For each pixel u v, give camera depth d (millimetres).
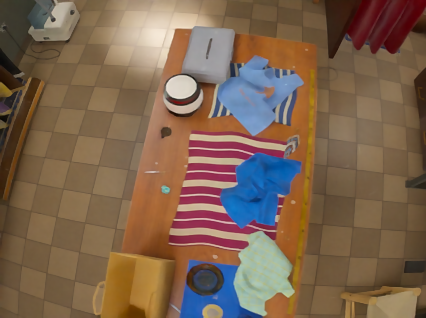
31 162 2126
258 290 1041
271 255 1083
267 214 1135
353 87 2308
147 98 2271
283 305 1048
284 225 1136
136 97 2274
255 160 1199
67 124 2213
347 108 2253
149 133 1242
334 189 2072
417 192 2059
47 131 2198
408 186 2043
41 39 2375
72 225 1996
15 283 1857
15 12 2103
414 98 2292
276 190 1124
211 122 1255
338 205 2039
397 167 2117
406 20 1772
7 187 1999
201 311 1042
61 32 2305
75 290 1864
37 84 2209
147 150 1221
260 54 1354
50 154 2144
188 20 2494
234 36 1384
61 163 2124
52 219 2005
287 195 1169
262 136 1238
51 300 1835
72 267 1911
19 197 2047
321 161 2130
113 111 2241
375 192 2063
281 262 1075
